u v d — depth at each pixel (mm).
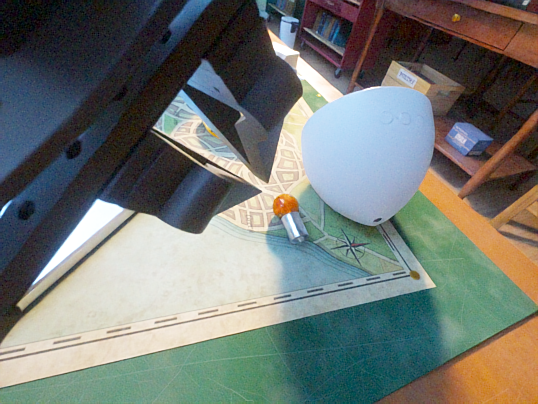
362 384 147
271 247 202
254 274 184
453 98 1548
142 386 131
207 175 72
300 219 207
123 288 162
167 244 189
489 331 183
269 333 158
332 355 155
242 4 60
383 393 146
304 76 489
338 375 148
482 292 205
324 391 142
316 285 185
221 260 187
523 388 162
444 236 243
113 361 136
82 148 51
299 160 290
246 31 62
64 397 123
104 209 188
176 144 103
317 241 214
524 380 165
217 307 163
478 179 1169
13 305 56
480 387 158
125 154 55
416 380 155
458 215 272
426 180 308
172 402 128
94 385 128
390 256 215
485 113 2322
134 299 159
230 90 68
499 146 1451
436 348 168
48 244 52
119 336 144
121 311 153
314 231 221
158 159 61
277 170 271
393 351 163
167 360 140
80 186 51
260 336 156
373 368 154
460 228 258
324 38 2513
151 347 143
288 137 321
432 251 227
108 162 53
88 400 124
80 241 168
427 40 1791
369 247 218
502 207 1344
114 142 52
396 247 223
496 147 1435
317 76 500
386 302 186
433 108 1564
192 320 156
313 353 154
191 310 160
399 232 237
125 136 53
